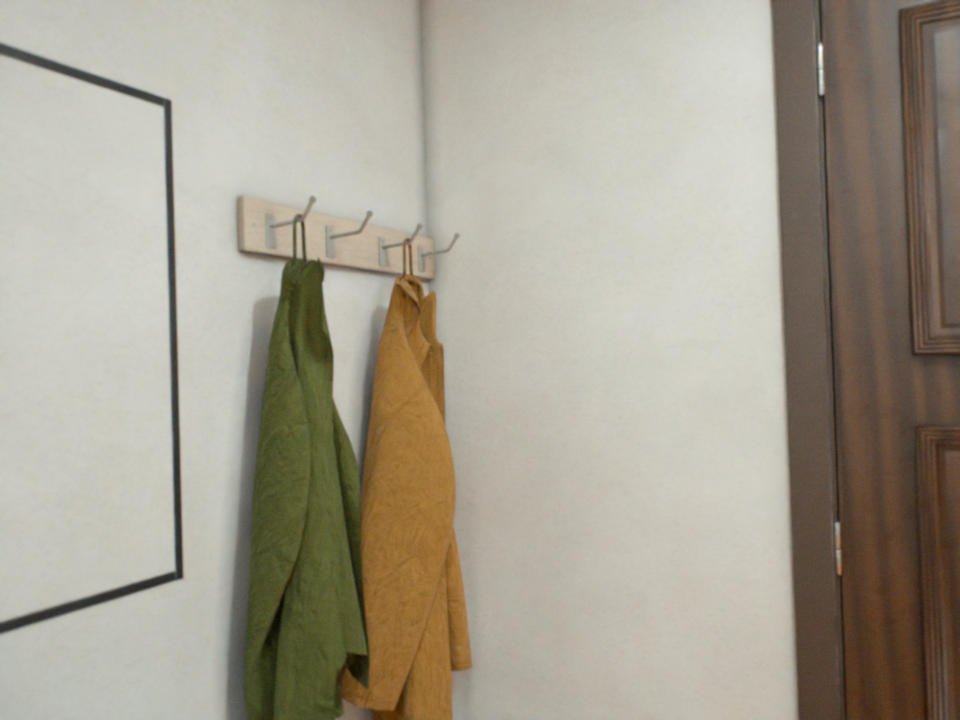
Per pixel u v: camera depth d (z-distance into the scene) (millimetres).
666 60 1633
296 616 1292
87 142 1126
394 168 1786
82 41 1124
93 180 1132
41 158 1066
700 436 1602
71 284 1097
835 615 1476
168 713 1212
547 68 1753
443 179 1875
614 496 1685
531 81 1771
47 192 1071
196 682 1260
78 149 1113
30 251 1048
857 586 1473
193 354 1277
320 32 1577
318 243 1523
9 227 1025
